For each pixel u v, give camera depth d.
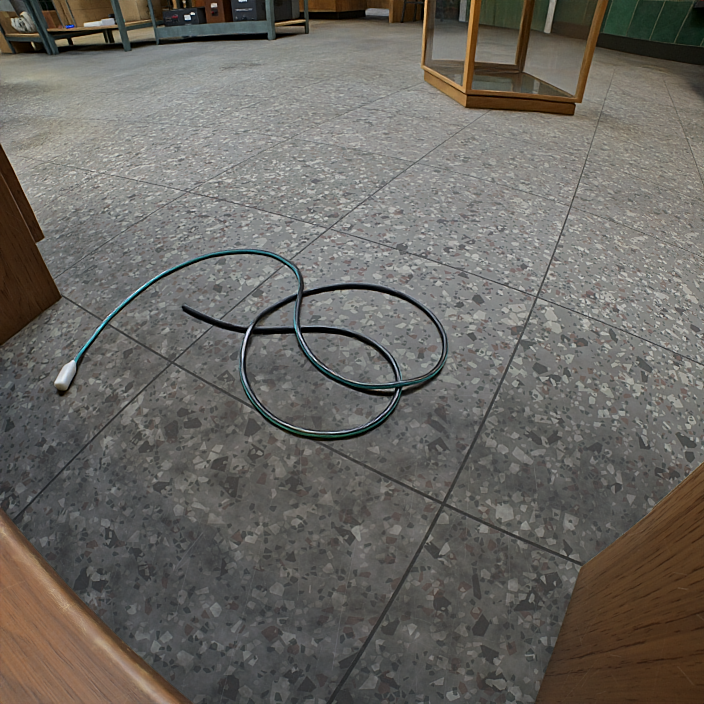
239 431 0.377
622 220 0.668
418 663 0.248
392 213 0.644
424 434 0.377
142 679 0.142
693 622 0.128
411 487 0.342
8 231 0.411
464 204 0.672
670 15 2.754
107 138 1.000
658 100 1.547
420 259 0.559
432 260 0.558
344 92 1.200
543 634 0.257
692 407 0.391
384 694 0.234
